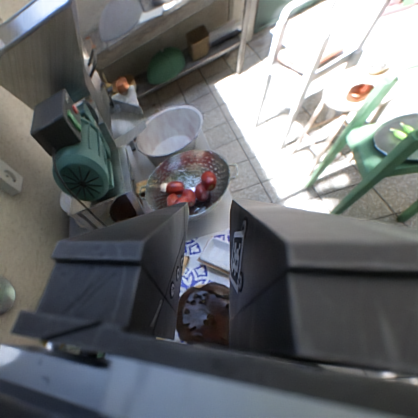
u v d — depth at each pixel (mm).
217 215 617
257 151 1535
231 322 83
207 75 2081
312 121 1185
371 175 801
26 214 638
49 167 835
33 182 711
